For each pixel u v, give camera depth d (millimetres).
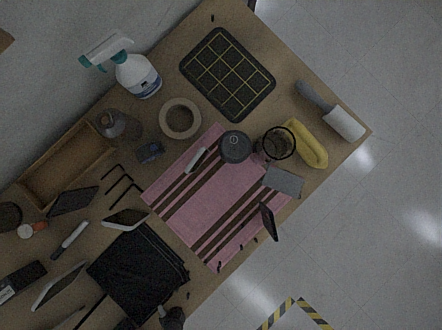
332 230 1478
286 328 1457
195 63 695
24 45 433
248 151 509
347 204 1484
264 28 703
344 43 1517
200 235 681
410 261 1474
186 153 688
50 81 538
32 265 650
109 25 543
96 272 670
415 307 1465
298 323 1458
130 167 687
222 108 691
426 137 1500
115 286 671
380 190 1488
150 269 674
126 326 634
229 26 702
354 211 1482
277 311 1460
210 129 691
